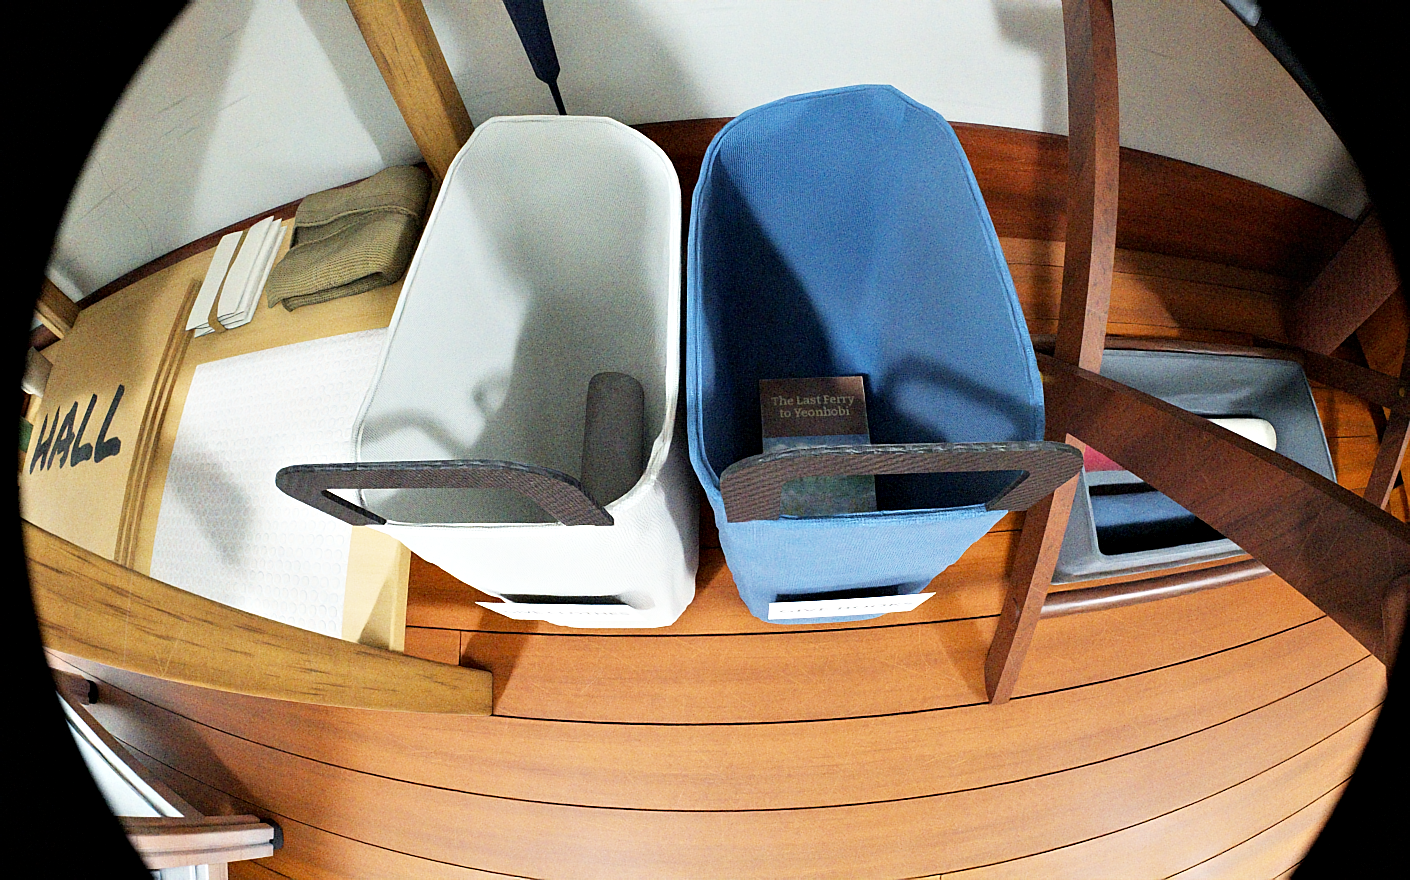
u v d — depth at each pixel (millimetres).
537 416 612
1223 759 467
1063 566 519
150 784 390
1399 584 77
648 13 464
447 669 472
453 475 192
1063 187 626
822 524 255
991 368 319
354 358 497
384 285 519
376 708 359
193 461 475
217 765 523
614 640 575
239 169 540
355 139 552
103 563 152
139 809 361
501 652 575
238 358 515
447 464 186
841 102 368
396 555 428
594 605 375
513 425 541
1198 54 409
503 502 511
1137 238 689
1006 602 495
